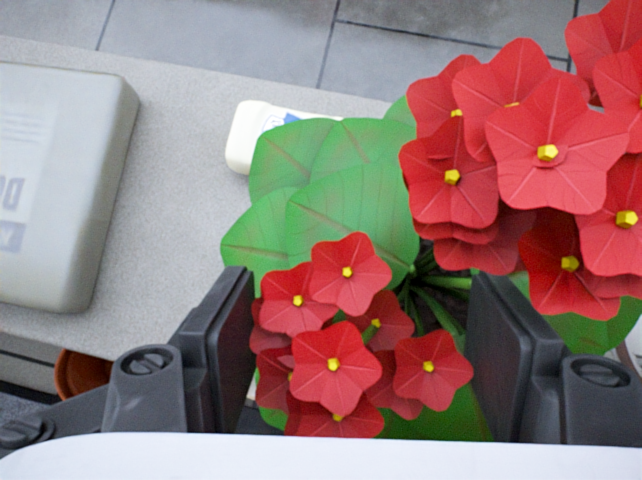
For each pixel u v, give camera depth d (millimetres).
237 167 425
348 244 116
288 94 475
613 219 72
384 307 133
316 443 53
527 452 52
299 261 153
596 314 79
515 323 92
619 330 179
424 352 121
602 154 67
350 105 469
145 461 50
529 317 92
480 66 72
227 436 55
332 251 116
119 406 70
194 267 447
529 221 86
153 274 448
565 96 68
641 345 369
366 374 102
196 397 84
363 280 116
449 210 83
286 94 475
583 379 76
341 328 103
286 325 118
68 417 75
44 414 76
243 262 182
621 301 177
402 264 143
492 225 84
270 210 181
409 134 177
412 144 83
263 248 177
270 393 119
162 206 460
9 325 446
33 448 53
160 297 444
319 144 194
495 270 86
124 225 458
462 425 153
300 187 192
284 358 119
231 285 109
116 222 459
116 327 441
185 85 482
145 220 458
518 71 72
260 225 181
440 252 88
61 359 898
